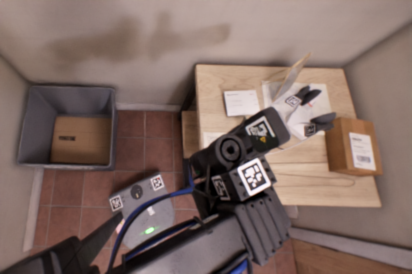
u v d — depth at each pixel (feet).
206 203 0.929
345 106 2.643
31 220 3.627
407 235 2.131
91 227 3.793
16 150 3.184
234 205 0.722
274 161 2.438
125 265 0.728
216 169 0.904
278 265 3.663
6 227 2.981
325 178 2.391
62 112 4.347
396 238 2.222
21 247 3.375
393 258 2.216
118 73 3.157
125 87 3.558
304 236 3.407
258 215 0.701
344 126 2.321
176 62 2.863
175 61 2.842
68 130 4.194
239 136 1.091
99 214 3.857
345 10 2.017
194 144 3.656
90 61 2.891
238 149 0.830
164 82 3.370
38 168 3.840
